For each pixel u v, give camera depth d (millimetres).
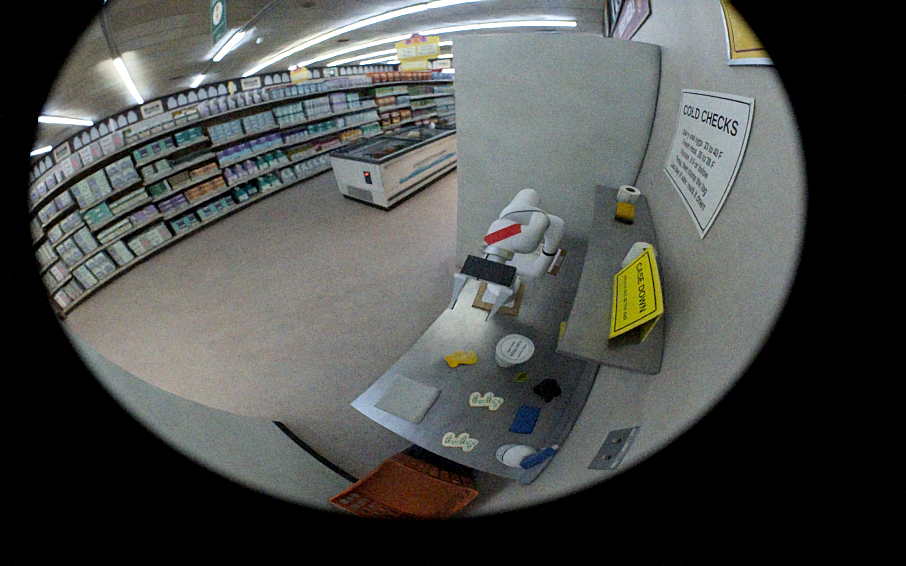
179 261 2345
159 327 1361
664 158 666
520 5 3323
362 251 2557
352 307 1870
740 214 202
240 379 1119
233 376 1128
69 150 3308
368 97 5474
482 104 1324
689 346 198
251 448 377
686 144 471
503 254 515
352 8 3377
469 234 1938
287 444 607
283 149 4269
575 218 1345
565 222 1400
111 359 701
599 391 391
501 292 498
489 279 503
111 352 782
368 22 4312
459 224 1943
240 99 3086
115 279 1795
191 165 3016
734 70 173
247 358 1312
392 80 5583
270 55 6238
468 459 337
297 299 1940
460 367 674
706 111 337
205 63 4564
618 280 456
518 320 832
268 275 2219
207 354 1255
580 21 3725
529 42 974
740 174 213
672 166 571
